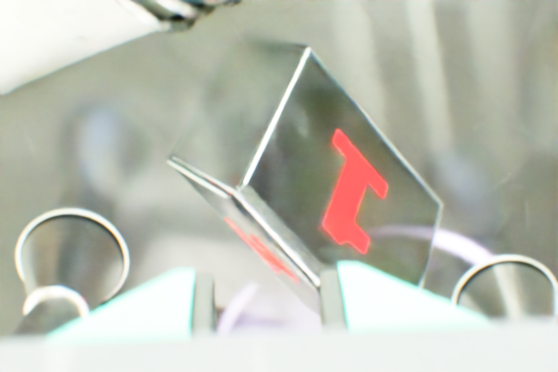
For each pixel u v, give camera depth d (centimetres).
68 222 46.6
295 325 49.6
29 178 46.5
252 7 43.9
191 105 45.4
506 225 47.9
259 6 43.9
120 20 36.7
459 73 45.2
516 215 47.7
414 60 44.9
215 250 48.0
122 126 45.7
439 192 47.2
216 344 7.0
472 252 48.3
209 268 48.4
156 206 47.2
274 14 44.0
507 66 45.1
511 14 44.3
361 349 6.9
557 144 46.5
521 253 48.4
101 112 45.5
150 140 46.0
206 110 45.5
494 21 44.4
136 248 47.9
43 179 46.6
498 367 6.7
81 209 47.1
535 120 46.0
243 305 49.1
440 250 48.3
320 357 6.9
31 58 38.2
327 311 11.6
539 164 46.8
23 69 38.8
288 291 48.9
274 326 49.6
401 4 44.0
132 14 35.8
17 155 46.1
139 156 46.3
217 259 48.2
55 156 46.2
